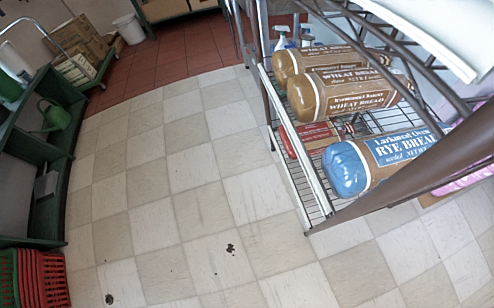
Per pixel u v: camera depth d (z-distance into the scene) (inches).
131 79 55.08
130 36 62.51
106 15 55.45
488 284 30.10
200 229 35.70
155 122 46.52
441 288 30.70
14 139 25.59
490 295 29.03
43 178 35.32
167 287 30.94
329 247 34.65
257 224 36.30
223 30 67.26
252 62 42.14
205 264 33.08
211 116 46.83
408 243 34.67
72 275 29.92
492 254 32.76
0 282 17.45
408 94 3.79
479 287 30.05
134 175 40.19
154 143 43.73
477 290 29.83
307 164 14.67
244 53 44.64
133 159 41.94
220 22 71.50
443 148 3.14
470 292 29.81
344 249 34.48
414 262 33.12
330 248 34.58
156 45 64.97
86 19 40.25
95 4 48.05
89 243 33.30
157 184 39.33
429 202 37.76
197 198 38.20
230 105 48.30
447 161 3.14
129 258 32.70
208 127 45.39
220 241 34.89
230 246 34.66
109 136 45.11
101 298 28.70
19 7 21.40
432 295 30.27
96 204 37.09
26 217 29.98
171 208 37.24
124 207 37.04
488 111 2.06
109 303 28.38
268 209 37.48
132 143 43.89
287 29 33.53
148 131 45.33
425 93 23.36
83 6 45.82
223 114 47.04
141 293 30.04
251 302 30.56
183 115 47.21
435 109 23.67
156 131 45.25
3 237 18.00
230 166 41.11
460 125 2.73
